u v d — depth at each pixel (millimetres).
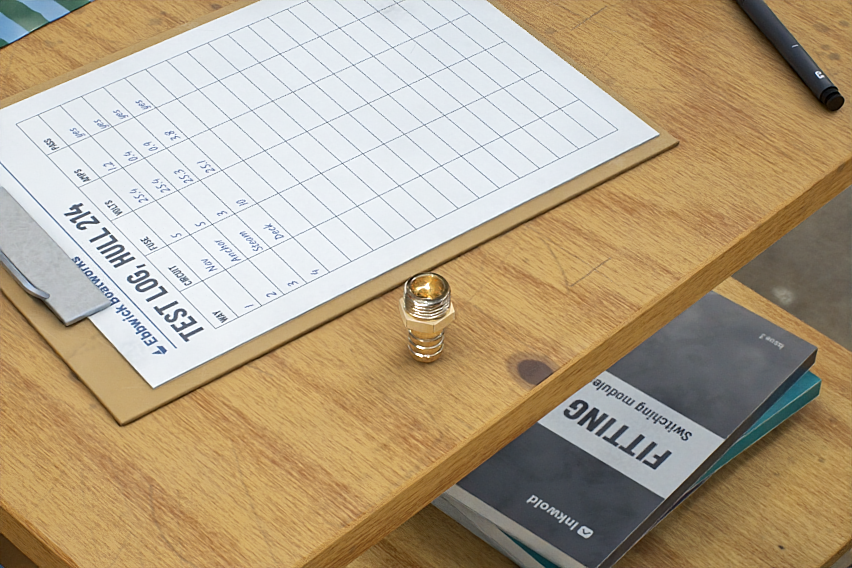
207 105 1108
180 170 1071
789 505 1682
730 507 1680
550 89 1122
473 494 1614
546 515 1600
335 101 1112
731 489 1693
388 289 1015
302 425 955
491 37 1154
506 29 1159
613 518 1599
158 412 959
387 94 1117
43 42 1151
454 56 1141
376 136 1093
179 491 926
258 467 937
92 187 1061
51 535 907
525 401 971
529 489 1618
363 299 1009
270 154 1081
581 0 1186
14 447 943
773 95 1128
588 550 1577
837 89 1119
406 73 1130
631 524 1595
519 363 984
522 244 1042
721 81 1136
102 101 1110
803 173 1083
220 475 933
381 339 994
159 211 1049
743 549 1649
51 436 948
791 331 1821
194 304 1003
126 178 1066
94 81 1121
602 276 1027
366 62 1136
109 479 930
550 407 992
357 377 976
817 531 1663
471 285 1021
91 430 951
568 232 1049
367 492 927
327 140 1090
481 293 1017
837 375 1784
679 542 1653
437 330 963
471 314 1007
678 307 1037
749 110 1119
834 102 1113
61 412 958
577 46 1156
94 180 1065
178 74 1127
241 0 1176
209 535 909
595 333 999
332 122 1100
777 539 1657
